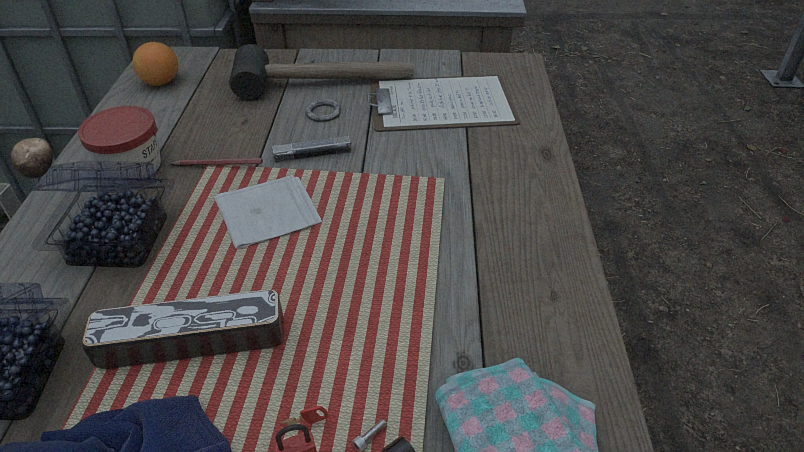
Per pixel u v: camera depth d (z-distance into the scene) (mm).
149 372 630
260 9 1211
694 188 2142
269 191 844
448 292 720
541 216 821
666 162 2255
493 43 1258
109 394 610
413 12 1206
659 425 1460
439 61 1148
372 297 707
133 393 611
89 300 708
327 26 1265
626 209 2056
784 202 2087
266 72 1047
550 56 2879
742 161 2262
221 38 1311
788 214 2039
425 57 1160
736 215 2035
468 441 532
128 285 726
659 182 2166
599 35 3053
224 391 614
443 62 1144
